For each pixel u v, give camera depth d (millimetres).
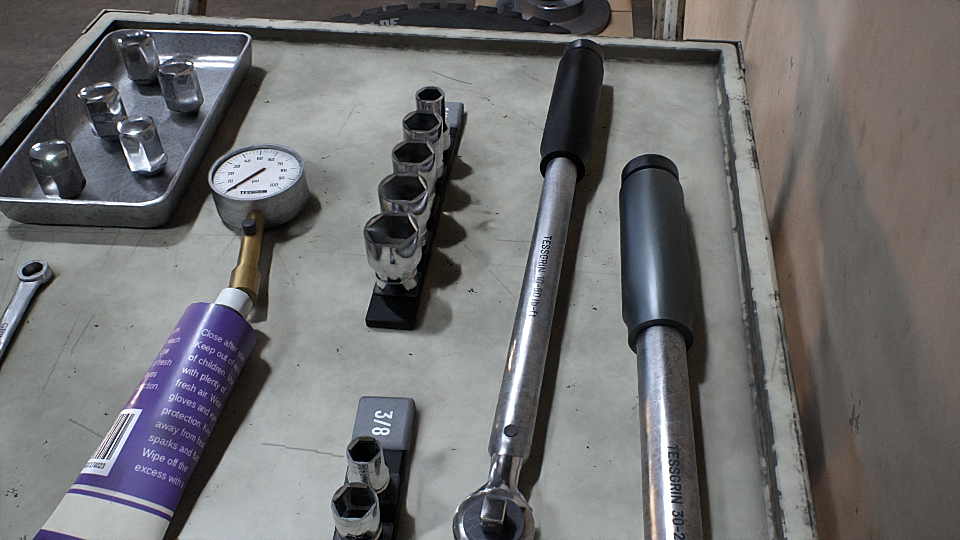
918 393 393
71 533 363
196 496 384
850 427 481
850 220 511
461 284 478
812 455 549
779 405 400
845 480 483
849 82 534
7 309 462
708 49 632
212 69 640
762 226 490
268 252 499
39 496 386
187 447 383
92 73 612
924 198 404
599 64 588
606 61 645
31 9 2429
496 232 508
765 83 786
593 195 532
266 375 433
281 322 459
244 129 589
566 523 372
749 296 459
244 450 401
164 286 480
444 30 659
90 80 609
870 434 450
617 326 453
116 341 451
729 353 439
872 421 448
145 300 473
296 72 641
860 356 474
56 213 505
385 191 472
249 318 462
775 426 392
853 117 521
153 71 618
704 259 489
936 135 396
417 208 461
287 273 486
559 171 509
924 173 407
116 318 463
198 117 595
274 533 371
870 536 438
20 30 2343
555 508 377
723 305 463
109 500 368
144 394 395
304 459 397
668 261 435
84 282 484
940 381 371
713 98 607
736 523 370
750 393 420
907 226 422
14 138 573
